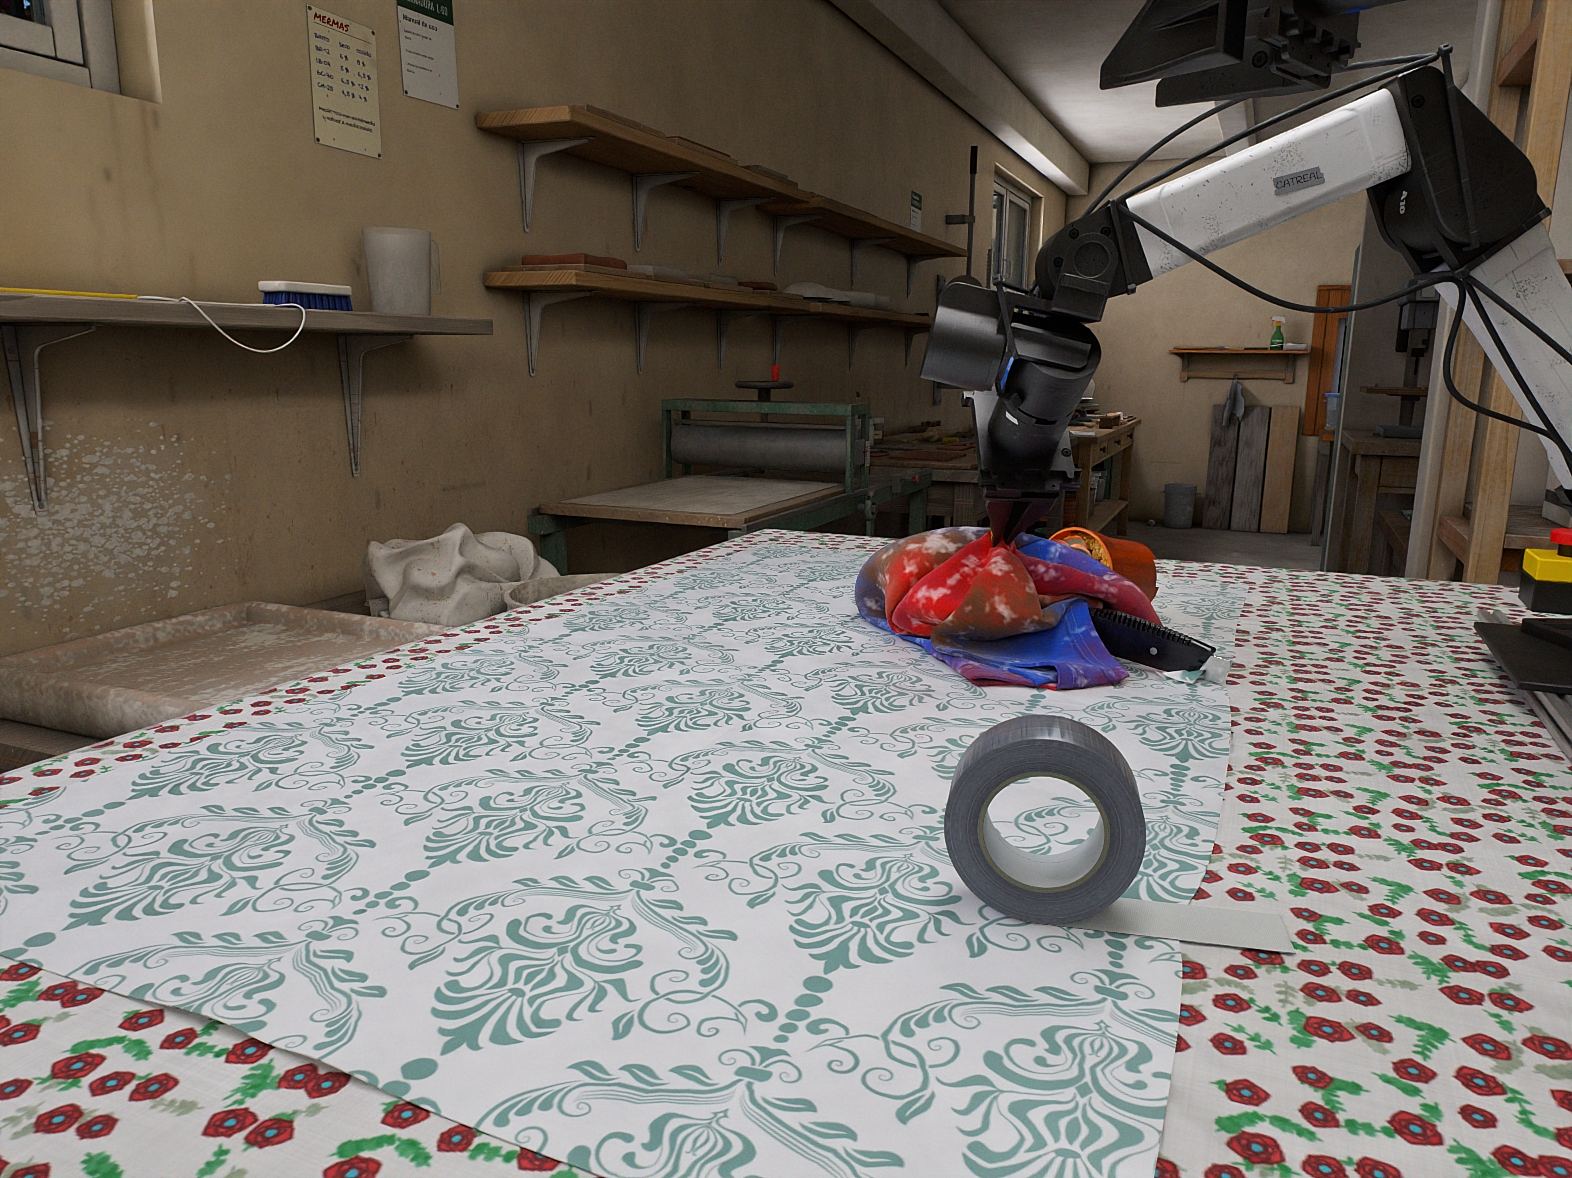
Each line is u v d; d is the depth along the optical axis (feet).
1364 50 16.043
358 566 6.493
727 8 9.991
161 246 5.173
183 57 5.188
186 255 5.295
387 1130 1.141
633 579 3.964
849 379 13.731
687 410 8.819
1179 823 1.912
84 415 4.910
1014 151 20.684
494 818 1.893
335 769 2.120
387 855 1.757
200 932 1.520
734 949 1.491
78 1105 1.174
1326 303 24.118
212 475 5.535
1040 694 2.632
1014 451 2.792
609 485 8.907
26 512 4.710
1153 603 3.645
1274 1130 1.155
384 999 1.354
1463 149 2.319
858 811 1.949
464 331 6.189
